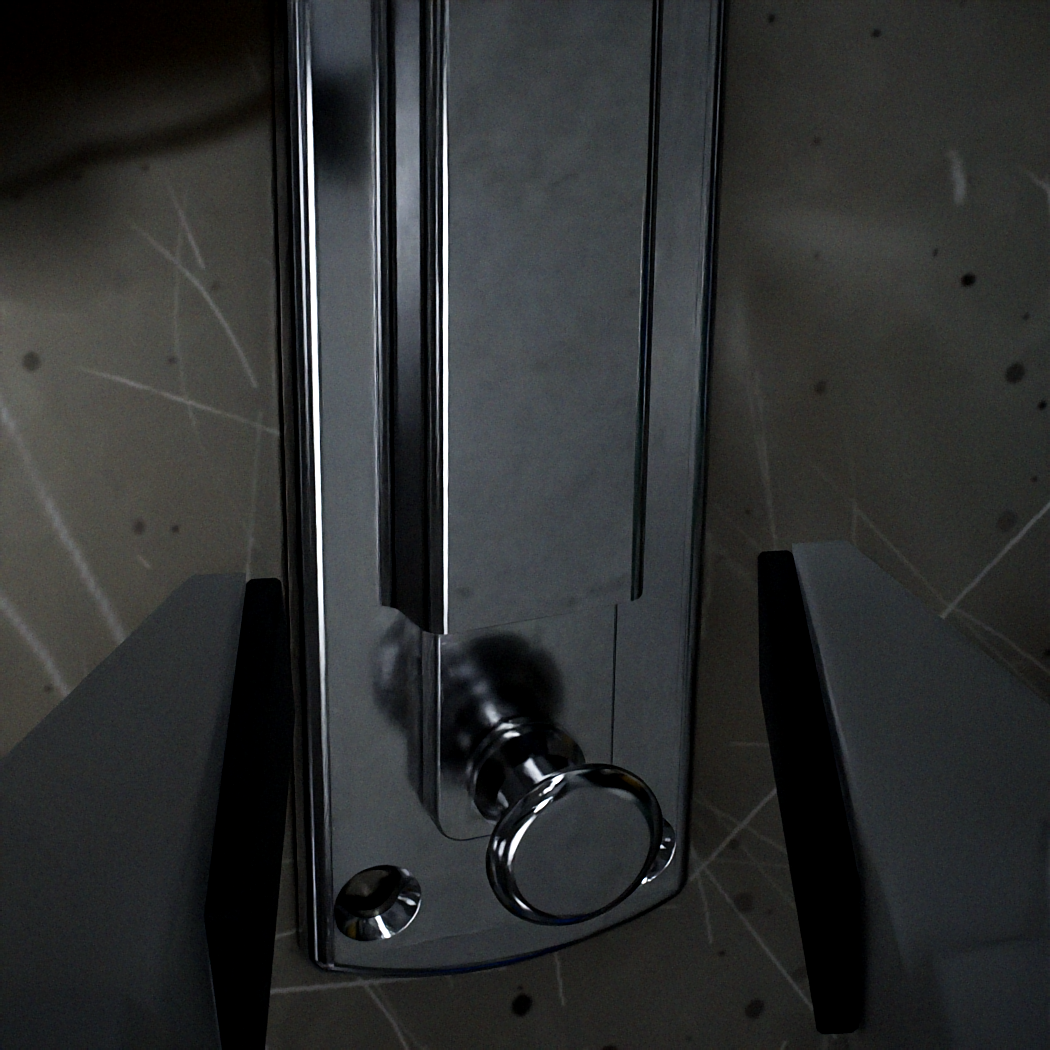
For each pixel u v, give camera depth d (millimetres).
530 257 192
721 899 236
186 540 203
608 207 192
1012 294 219
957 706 142
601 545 204
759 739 229
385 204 192
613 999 236
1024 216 216
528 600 204
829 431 218
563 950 232
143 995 120
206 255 194
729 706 227
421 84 185
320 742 211
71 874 131
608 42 187
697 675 221
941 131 210
